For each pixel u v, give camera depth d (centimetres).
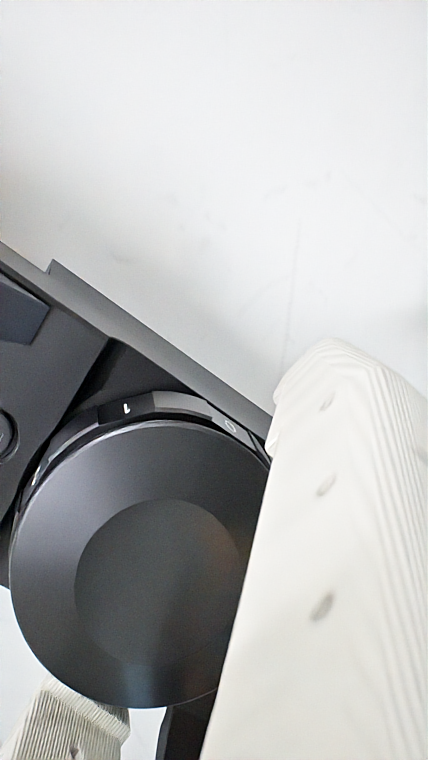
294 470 5.1
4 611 10.8
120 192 9.4
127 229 9.6
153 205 9.5
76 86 8.9
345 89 9.6
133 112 9.1
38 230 9.3
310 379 6.1
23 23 8.6
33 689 11.3
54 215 9.3
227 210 9.7
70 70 8.9
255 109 9.4
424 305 10.7
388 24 9.4
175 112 9.2
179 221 9.6
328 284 10.3
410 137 9.9
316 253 10.1
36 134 9.0
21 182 9.1
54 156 9.1
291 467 5.2
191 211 9.6
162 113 9.2
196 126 9.3
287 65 9.3
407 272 10.5
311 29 9.3
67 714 8.0
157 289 9.9
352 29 9.4
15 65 8.7
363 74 9.5
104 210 9.4
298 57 9.3
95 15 8.8
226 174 9.6
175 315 10.0
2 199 9.2
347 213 10.0
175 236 9.7
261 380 10.5
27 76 8.8
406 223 10.2
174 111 9.2
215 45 9.1
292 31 9.2
